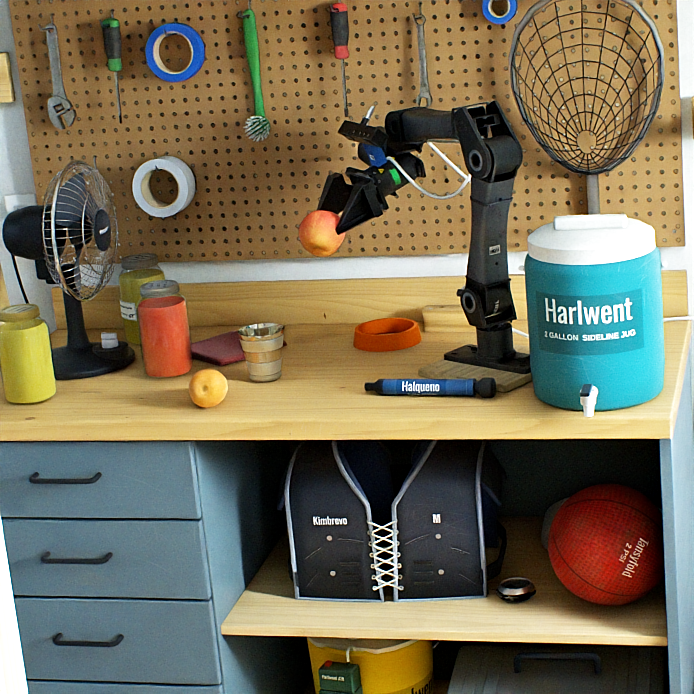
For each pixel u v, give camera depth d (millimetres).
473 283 3107
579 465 3502
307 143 3431
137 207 3588
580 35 3245
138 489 3113
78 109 3523
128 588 3178
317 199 3460
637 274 2824
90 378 3326
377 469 3423
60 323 3681
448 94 3336
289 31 3373
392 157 3229
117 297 3632
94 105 3512
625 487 3100
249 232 3514
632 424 2844
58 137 3551
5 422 3120
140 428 3058
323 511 3205
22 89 3539
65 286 3258
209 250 3546
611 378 2856
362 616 3178
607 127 3283
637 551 3016
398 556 3197
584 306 2825
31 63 3518
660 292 2887
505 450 3530
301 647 3706
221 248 3538
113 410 3124
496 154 2980
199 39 3395
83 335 3392
